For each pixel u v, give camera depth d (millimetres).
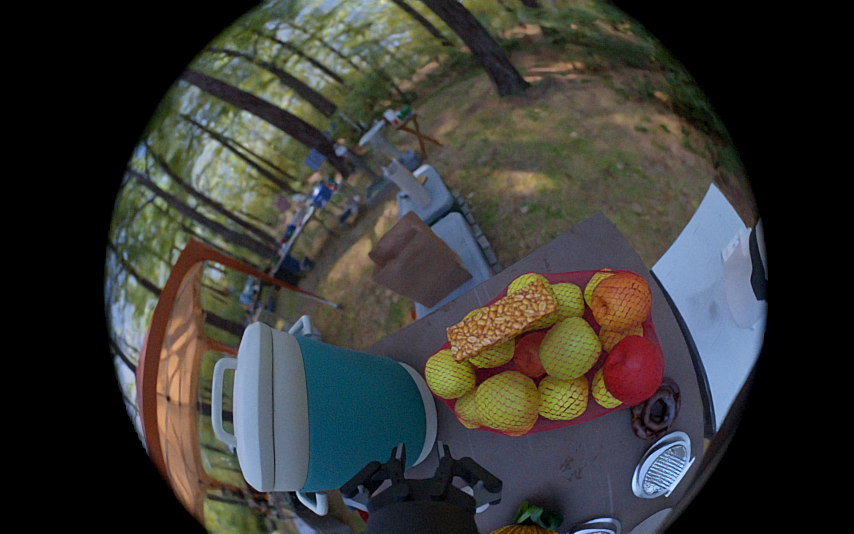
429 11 8992
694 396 93
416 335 466
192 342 1887
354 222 3308
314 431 169
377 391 277
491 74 1964
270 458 114
